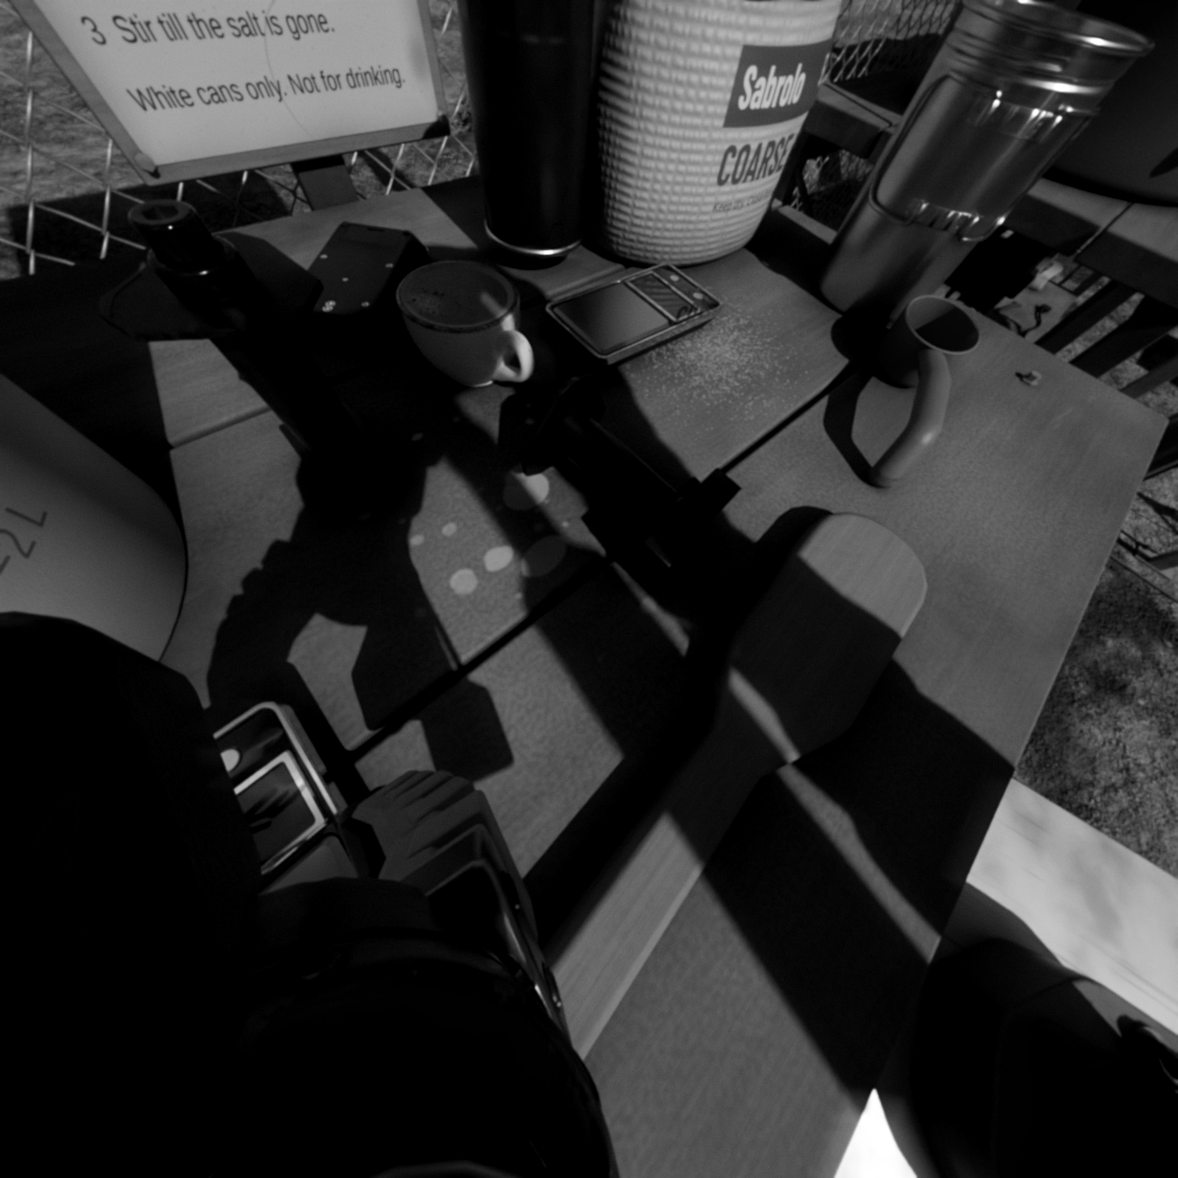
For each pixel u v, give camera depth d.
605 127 0.243
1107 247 0.467
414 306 0.192
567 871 0.133
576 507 0.201
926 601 0.197
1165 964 0.256
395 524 0.186
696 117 0.229
